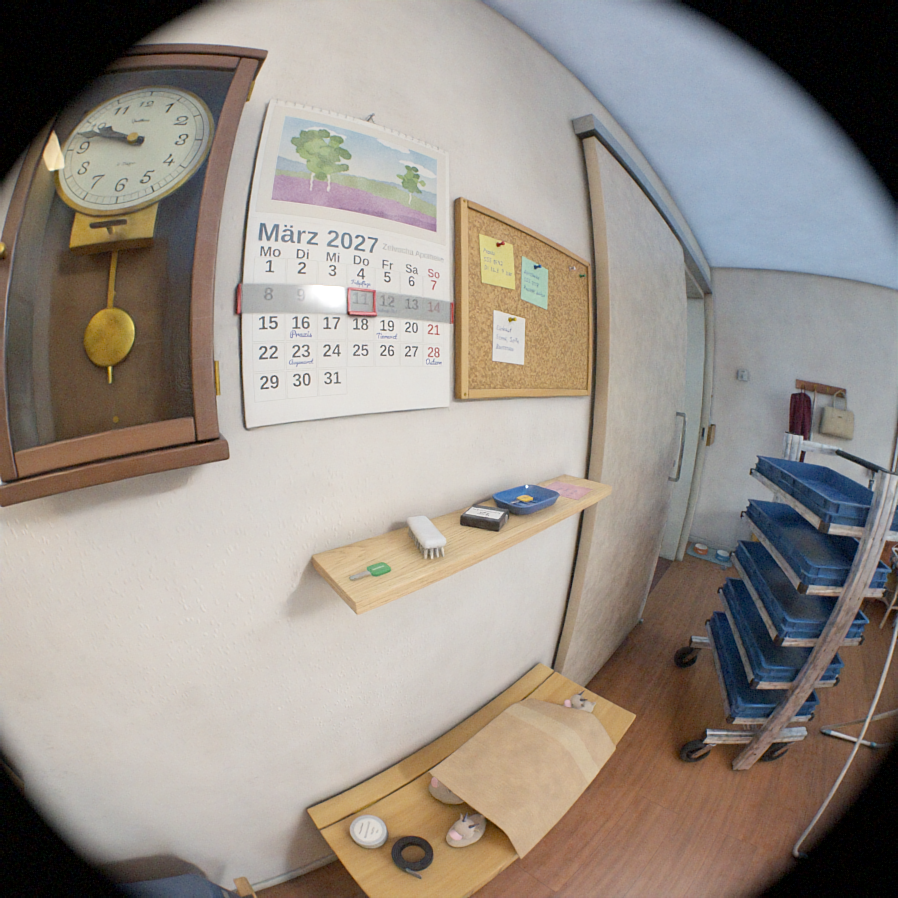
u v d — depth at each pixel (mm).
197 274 214
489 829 483
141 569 299
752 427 2095
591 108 668
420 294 462
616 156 693
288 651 447
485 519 529
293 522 423
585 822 719
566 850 629
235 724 398
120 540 279
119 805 237
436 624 643
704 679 1228
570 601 1002
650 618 1764
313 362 390
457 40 347
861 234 619
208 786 363
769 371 1890
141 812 264
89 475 187
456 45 352
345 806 528
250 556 392
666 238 1032
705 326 1909
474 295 521
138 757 282
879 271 762
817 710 755
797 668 616
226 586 375
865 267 845
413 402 497
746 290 1861
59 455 167
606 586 1114
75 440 176
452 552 464
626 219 767
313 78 258
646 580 1576
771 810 461
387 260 416
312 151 303
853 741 469
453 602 661
